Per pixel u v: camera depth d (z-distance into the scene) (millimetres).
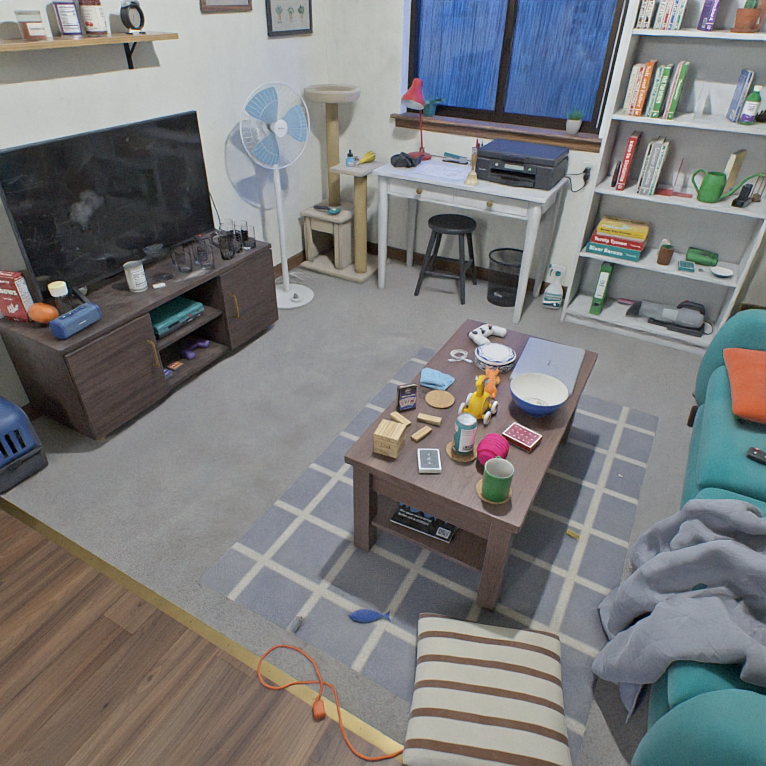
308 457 2303
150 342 2330
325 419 2506
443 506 1633
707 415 1956
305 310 3345
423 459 1648
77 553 1897
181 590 1789
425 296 3522
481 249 3641
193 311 2621
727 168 2624
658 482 2217
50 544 1927
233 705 1506
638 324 3087
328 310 3350
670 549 1496
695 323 2958
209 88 2782
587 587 1815
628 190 2810
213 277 2588
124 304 2310
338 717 1485
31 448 2119
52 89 2138
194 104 2732
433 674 1470
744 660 1151
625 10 2727
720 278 2781
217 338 2856
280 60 3156
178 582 1813
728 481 1672
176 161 2512
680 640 1220
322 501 2100
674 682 1201
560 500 2123
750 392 1831
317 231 3842
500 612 1737
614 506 2102
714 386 2073
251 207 3307
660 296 3204
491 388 1924
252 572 1841
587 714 1499
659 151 2631
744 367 1939
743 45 2491
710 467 1709
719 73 2580
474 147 3257
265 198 3392
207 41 2689
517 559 1900
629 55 2559
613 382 2779
